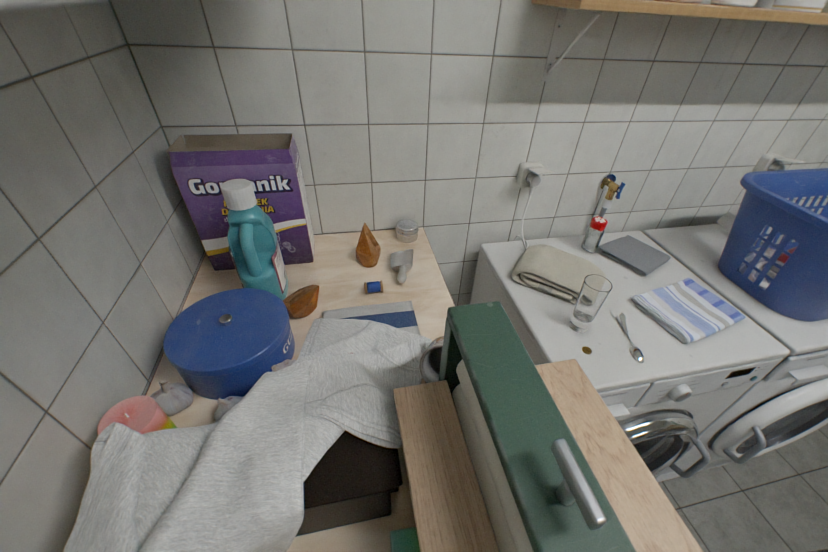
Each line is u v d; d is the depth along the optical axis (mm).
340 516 458
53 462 430
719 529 1306
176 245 789
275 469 420
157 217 722
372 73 802
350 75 795
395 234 1051
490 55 834
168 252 751
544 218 1180
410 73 819
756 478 1455
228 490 403
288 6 698
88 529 367
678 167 1170
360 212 1014
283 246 875
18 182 422
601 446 436
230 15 687
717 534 1293
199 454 441
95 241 540
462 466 409
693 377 813
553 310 910
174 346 589
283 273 795
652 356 811
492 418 333
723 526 1314
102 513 373
